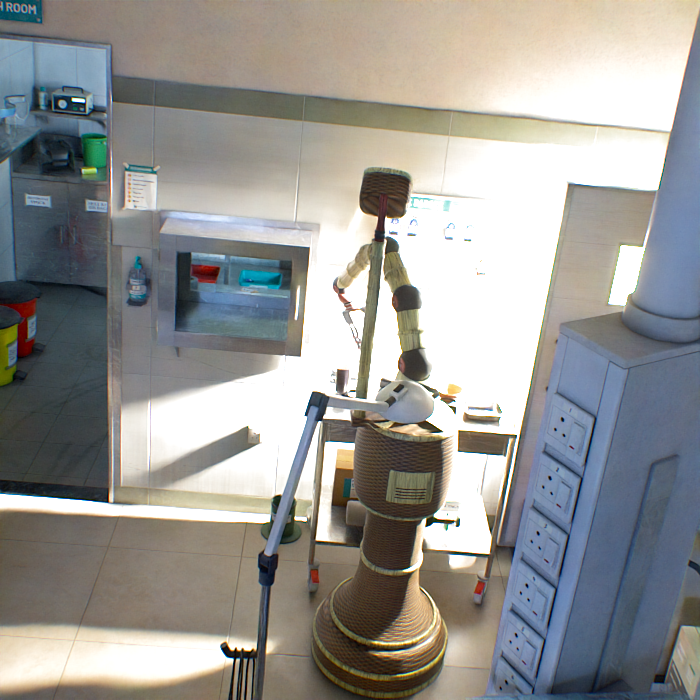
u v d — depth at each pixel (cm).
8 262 647.9
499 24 378.3
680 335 143.2
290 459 457.9
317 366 437.9
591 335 142.8
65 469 488.0
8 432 513.7
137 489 463.5
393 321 429.3
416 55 382.7
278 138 394.9
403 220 408.6
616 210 378.8
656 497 153.9
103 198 643.8
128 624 392.6
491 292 424.3
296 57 382.3
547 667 160.4
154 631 390.5
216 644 387.5
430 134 395.2
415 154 398.5
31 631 383.4
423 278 419.5
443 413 353.2
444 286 421.3
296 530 460.4
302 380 440.7
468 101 390.5
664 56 384.3
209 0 373.0
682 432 151.9
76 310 662.5
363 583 371.9
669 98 391.2
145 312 425.7
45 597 401.9
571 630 157.6
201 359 435.6
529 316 429.3
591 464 144.9
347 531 421.1
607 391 140.0
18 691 355.2
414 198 404.7
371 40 380.1
